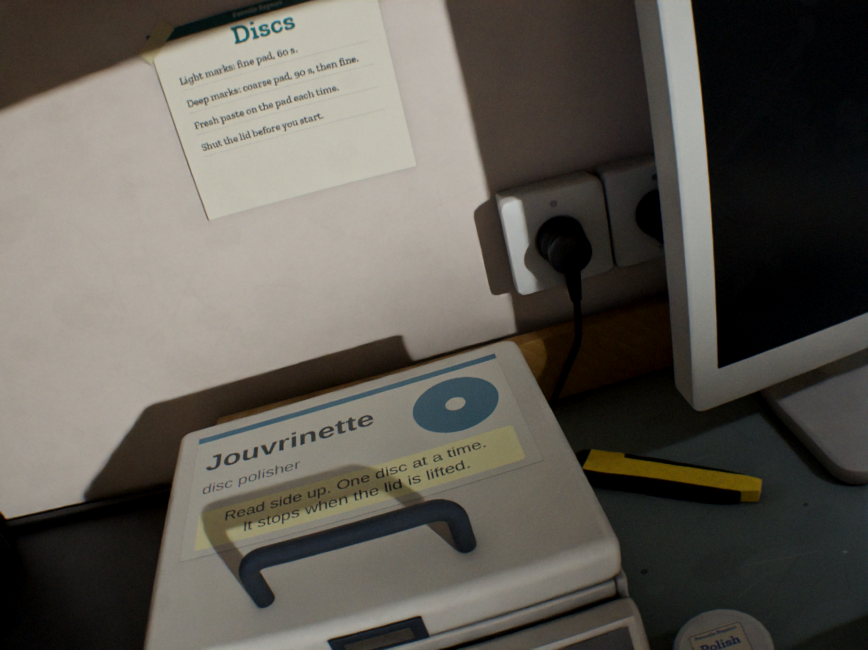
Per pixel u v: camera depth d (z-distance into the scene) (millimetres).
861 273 458
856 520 444
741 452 532
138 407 627
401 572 321
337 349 627
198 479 414
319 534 308
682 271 431
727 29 362
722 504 493
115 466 654
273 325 608
